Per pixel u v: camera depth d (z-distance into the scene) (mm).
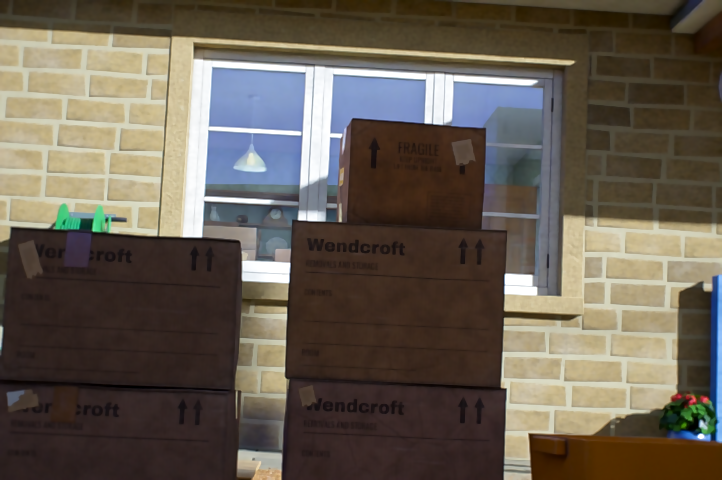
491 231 2610
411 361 2570
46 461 2385
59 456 2387
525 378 6456
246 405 6353
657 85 6678
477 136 2689
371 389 2562
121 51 6523
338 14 6615
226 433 2417
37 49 6496
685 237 6593
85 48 6513
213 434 2409
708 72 6702
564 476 2459
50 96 6473
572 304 6466
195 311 2436
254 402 6357
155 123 6490
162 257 2444
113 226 6416
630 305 6534
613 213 6582
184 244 2452
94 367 2408
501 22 6667
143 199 6440
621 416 6462
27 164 6425
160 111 6499
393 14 6635
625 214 6585
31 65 6485
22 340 2401
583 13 6697
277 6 6598
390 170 2652
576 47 6667
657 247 6577
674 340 6527
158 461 2394
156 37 6541
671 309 6545
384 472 2542
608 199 6590
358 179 2643
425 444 2557
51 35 6510
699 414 6183
